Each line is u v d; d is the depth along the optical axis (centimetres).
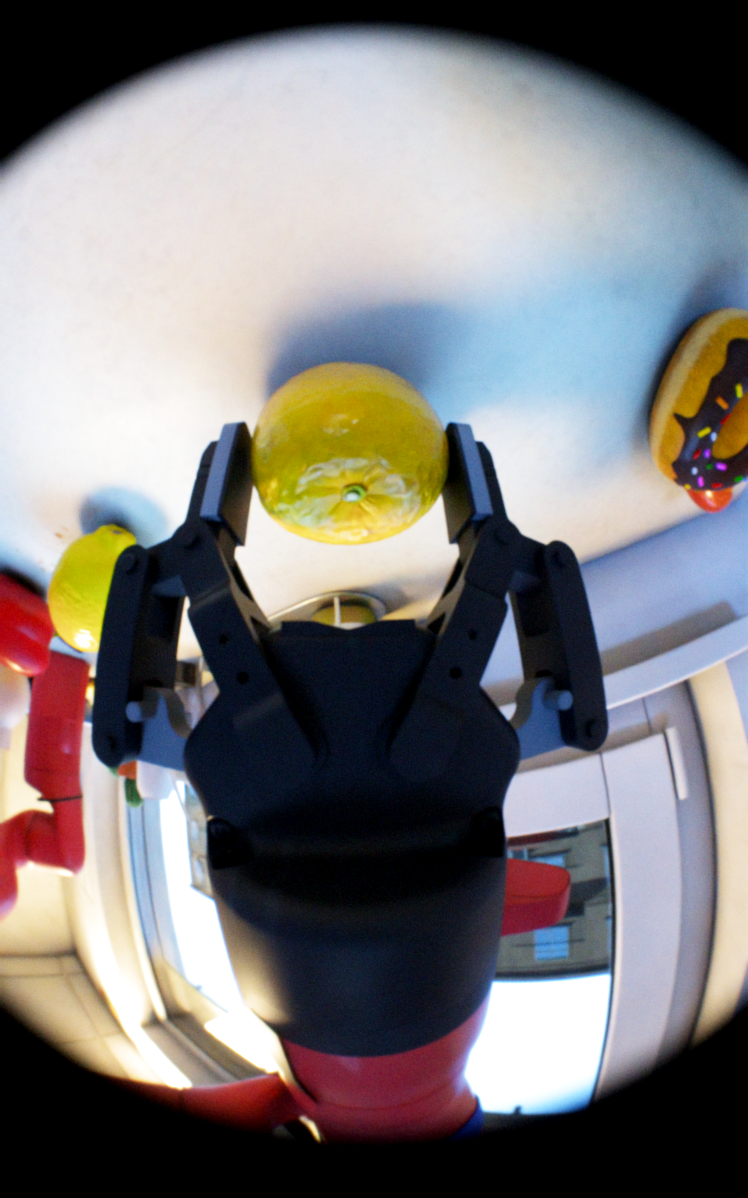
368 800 5.9
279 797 5.8
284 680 6.6
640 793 19.9
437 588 25.7
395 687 6.7
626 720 25.0
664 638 18.9
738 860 8.8
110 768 64.0
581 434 12.7
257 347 8.5
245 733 5.4
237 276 6.2
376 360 9.6
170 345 7.6
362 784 6.0
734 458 8.9
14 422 7.2
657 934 10.8
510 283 6.9
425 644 7.1
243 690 5.9
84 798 71.4
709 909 9.4
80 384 7.4
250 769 5.9
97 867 54.2
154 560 7.4
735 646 13.5
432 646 7.1
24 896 50.1
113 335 6.5
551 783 25.3
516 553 7.8
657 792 18.9
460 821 5.8
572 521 19.1
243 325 7.7
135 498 13.2
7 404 6.4
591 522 19.4
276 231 5.2
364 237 5.7
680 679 15.6
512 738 6.6
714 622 16.5
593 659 7.1
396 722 6.3
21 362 5.4
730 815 12.0
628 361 8.9
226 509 8.0
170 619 8.5
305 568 21.0
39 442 8.6
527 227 5.1
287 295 7.1
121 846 65.0
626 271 5.6
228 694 5.8
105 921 43.3
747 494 16.5
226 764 5.9
